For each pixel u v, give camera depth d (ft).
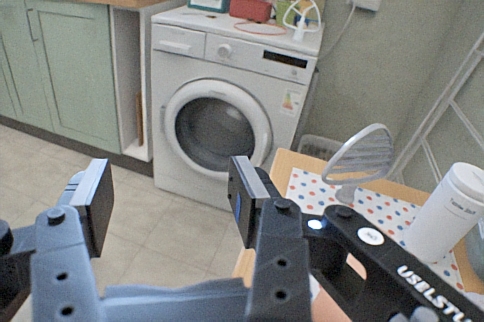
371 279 0.239
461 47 3.423
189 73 3.574
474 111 2.838
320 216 0.317
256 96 3.473
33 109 4.961
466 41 3.326
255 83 3.382
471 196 1.117
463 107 3.077
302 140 5.303
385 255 0.239
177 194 5.002
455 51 3.565
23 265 0.242
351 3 4.065
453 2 3.674
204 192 4.699
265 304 0.172
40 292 0.165
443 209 1.223
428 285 0.208
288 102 3.385
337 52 4.650
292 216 0.286
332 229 0.281
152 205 4.739
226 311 0.189
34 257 0.191
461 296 0.197
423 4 3.822
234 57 3.265
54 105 4.679
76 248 0.204
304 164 1.921
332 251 0.291
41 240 0.230
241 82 3.430
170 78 3.697
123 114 4.493
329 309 0.928
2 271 0.234
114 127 4.514
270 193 0.356
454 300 0.194
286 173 1.824
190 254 4.121
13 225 4.030
